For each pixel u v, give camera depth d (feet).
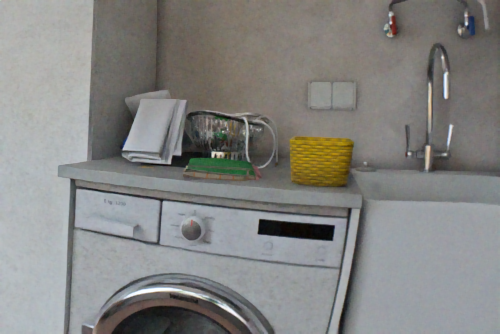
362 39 3.695
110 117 3.975
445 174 2.828
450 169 3.073
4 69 4.224
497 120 2.842
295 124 4.049
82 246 3.175
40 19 4.012
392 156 3.451
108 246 3.053
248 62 4.365
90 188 3.324
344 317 2.222
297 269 2.306
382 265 2.037
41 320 3.797
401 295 1.940
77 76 3.744
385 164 3.487
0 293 4.098
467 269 1.735
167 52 4.891
